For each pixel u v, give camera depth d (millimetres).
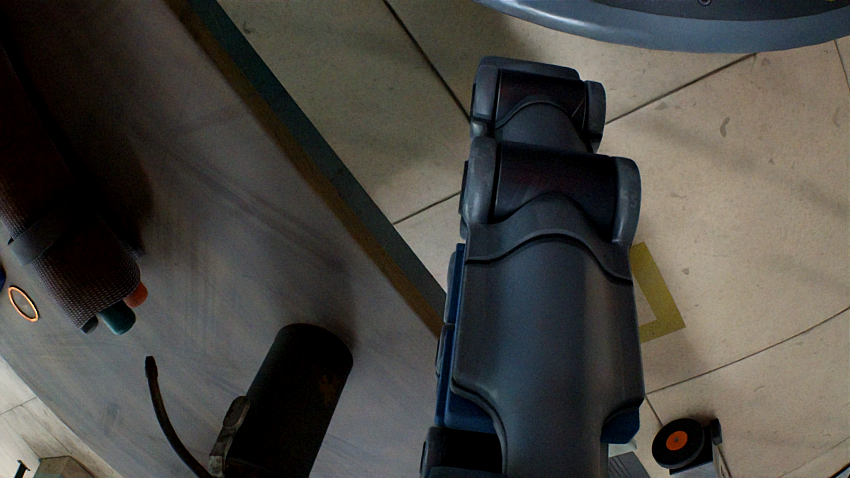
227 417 320
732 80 518
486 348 65
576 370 58
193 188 348
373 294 364
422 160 653
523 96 105
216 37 314
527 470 51
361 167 675
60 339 502
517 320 65
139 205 368
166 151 337
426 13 557
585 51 543
